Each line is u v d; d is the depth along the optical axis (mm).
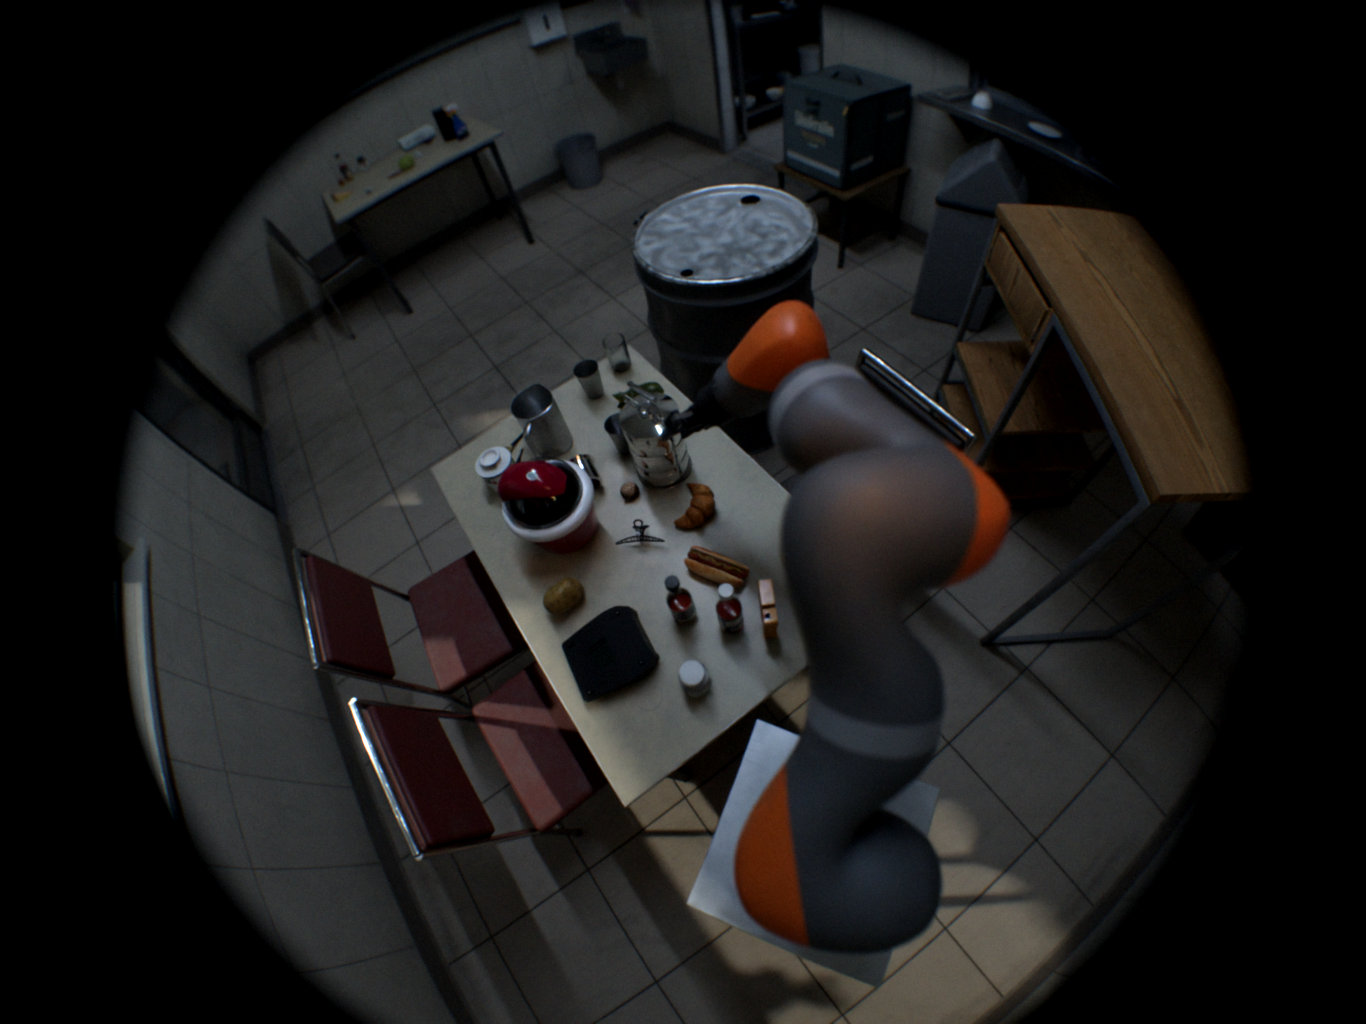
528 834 1202
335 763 1695
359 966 1168
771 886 508
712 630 1103
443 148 2683
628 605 1159
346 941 1196
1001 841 1434
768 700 1742
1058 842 1400
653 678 1074
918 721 449
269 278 2954
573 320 2837
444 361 2854
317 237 2978
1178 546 1747
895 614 441
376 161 2831
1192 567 1700
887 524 410
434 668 1468
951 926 1352
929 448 478
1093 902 1294
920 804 884
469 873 1611
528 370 2696
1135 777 1434
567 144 3479
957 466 443
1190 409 916
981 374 1662
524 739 1335
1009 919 1329
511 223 3508
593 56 2916
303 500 2527
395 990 1213
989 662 1685
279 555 2203
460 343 2909
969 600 1794
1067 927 1279
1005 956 1282
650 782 980
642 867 1558
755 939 1420
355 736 1890
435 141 2781
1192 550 1729
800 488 453
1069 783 1470
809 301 1762
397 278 3418
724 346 1695
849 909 477
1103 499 1887
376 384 2867
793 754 543
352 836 1528
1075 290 1111
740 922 840
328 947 1122
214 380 2518
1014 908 1341
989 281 1514
